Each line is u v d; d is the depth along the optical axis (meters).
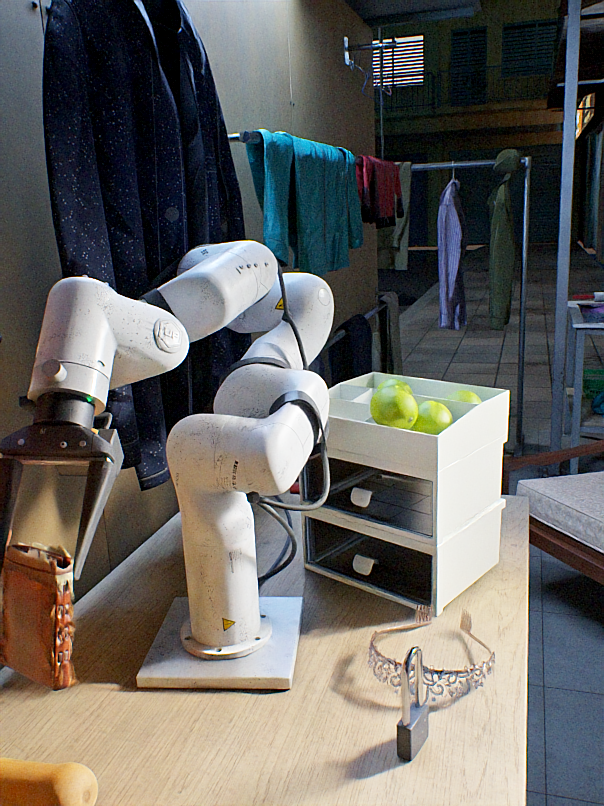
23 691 0.940
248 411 0.974
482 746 0.809
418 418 1.069
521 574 1.175
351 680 0.932
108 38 0.979
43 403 0.710
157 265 1.124
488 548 1.163
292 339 1.072
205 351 1.283
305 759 0.802
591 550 2.104
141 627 1.073
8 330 0.998
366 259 3.152
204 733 0.849
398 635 1.024
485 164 3.700
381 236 3.912
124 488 1.301
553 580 2.613
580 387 3.408
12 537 1.019
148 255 1.127
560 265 3.329
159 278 1.038
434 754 0.801
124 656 1.005
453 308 3.858
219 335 1.313
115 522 1.275
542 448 3.990
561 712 1.944
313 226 1.897
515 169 3.507
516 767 0.777
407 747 0.786
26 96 1.018
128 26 1.034
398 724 0.787
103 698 0.919
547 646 2.232
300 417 0.920
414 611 1.082
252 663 0.948
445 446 1.012
